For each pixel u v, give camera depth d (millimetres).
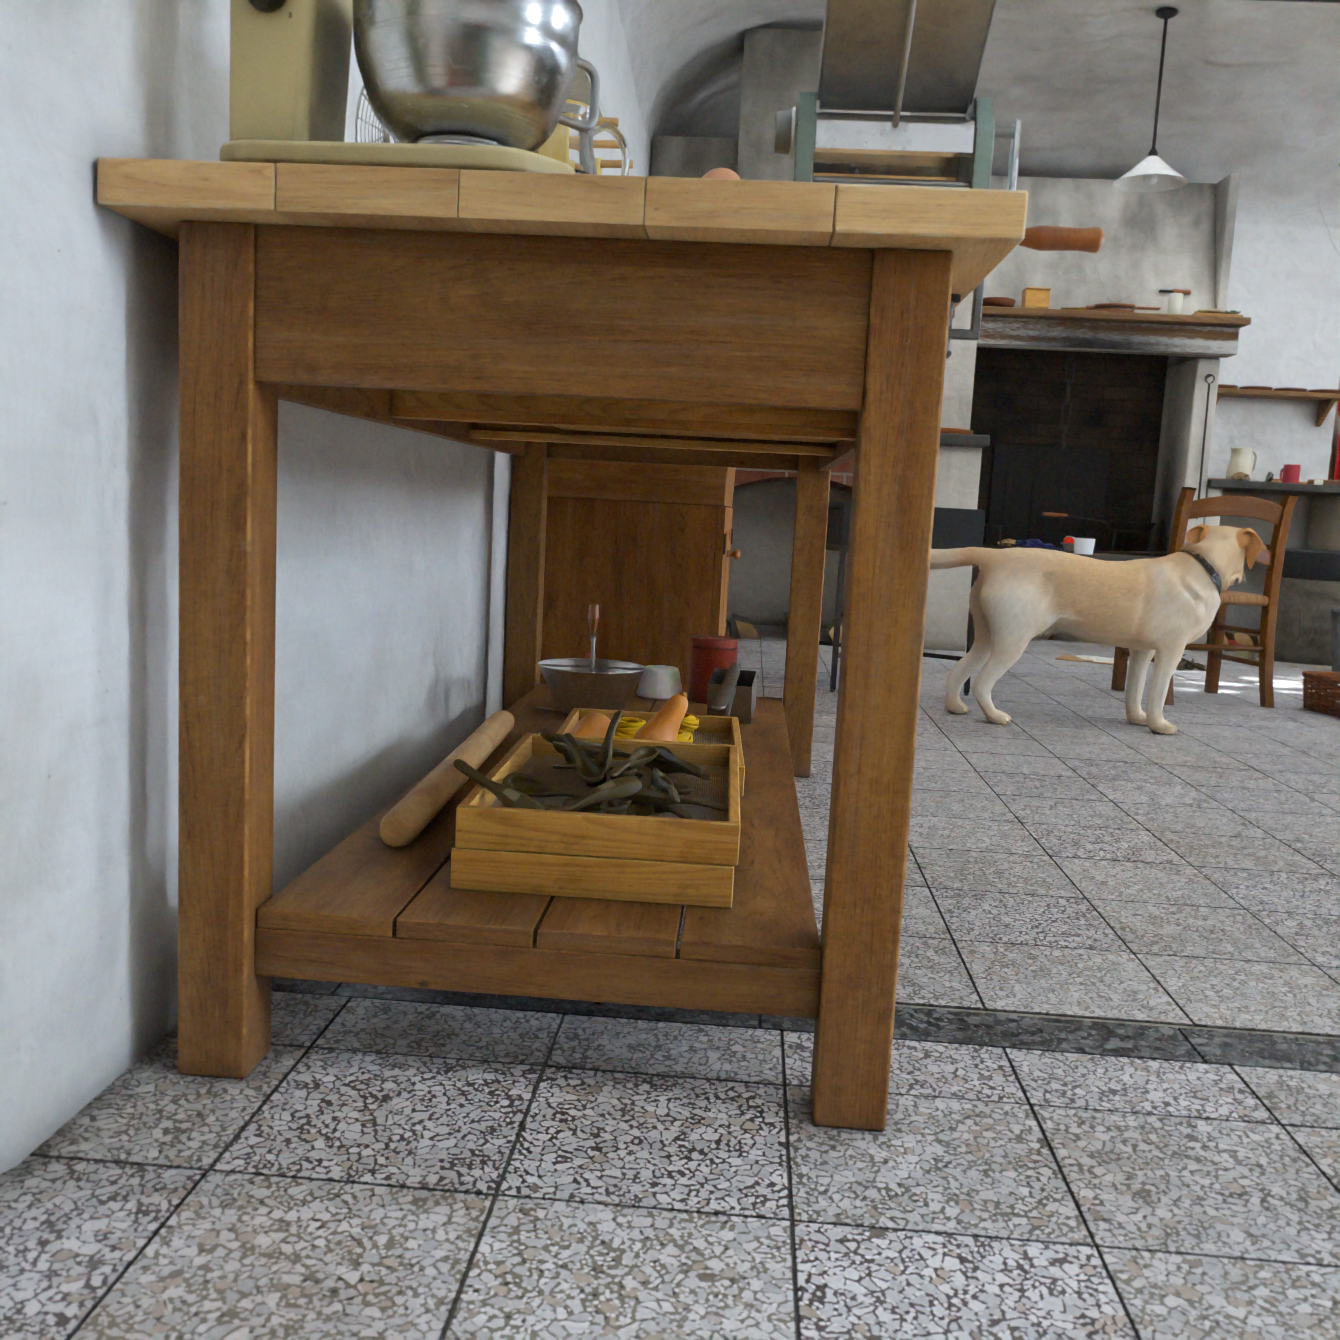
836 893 1179
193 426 1164
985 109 1215
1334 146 6462
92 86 1085
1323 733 3873
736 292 1122
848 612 1150
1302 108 6202
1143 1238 1049
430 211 1076
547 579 3049
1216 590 3678
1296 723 4057
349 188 1078
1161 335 6363
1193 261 6530
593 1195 1070
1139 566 3679
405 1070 1284
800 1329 908
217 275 1145
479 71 1111
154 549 1247
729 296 1123
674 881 1317
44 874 1084
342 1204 1037
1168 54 5775
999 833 2402
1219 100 6117
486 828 1324
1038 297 6352
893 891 1175
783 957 1211
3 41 956
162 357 1242
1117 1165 1167
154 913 1294
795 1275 977
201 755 1204
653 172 5987
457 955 1233
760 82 5638
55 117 1032
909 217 1051
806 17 5570
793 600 2771
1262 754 3438
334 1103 1207
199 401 1161
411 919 1233
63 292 1059
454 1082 1263
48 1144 1106
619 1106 1232
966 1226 1053
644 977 1223
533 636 2820
